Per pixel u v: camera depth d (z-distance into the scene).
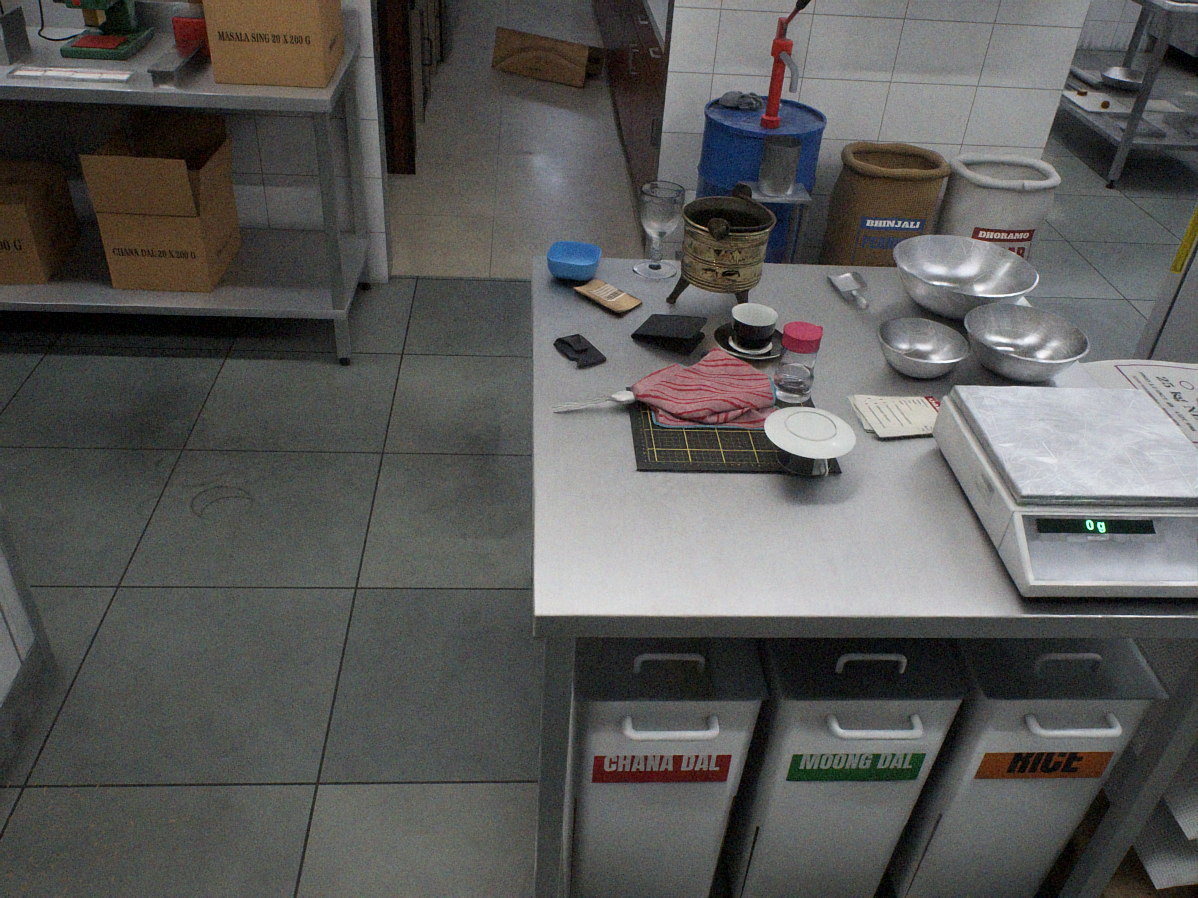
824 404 1.644
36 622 2.089
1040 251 4.340
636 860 1.631
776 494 1.442
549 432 1.533
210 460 2.813
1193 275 2.955
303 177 3.485
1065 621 1.279
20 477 2.703
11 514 2.582
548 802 1.461
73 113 3.319
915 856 1.704
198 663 2.224
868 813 1.588
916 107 3.464
